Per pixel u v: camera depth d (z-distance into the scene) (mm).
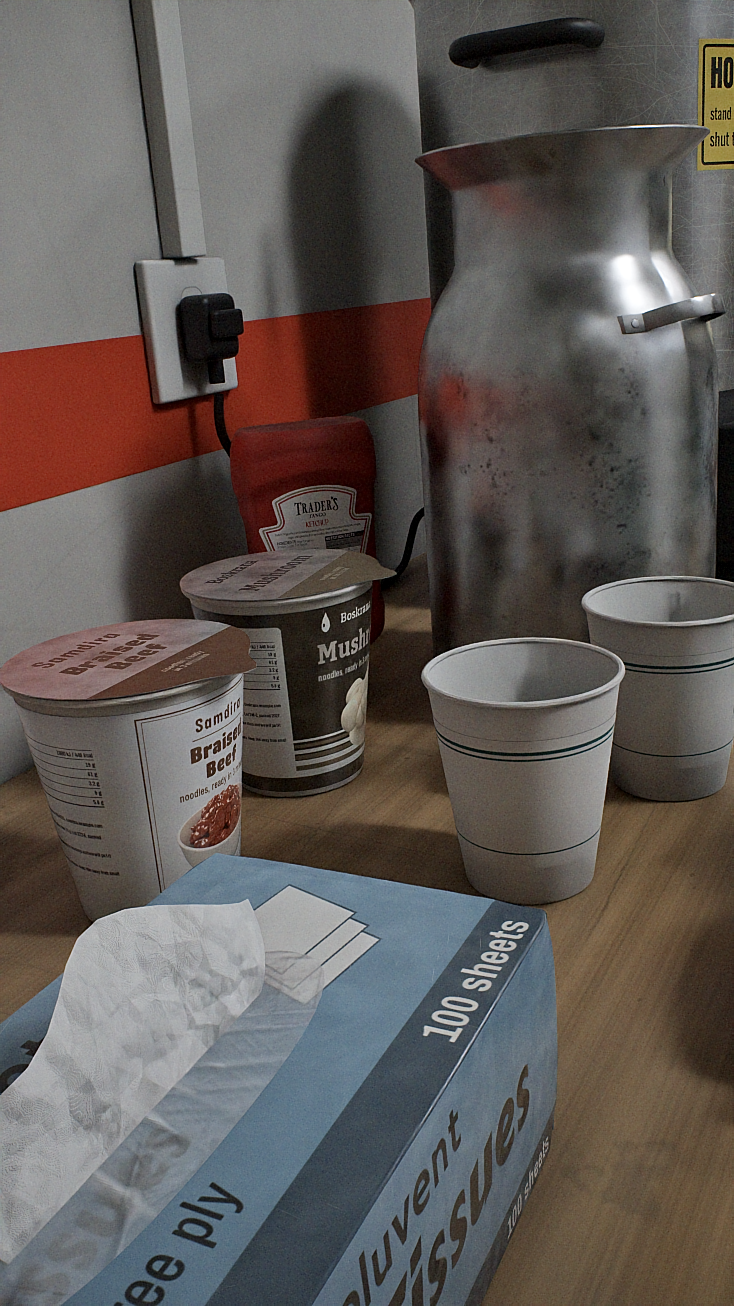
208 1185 231
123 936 262
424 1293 249
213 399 769
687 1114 345
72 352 650
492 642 495
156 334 700
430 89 795
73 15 631
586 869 467
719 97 730
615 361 568
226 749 455
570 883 462
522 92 734
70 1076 232
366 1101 251
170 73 681
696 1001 397
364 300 935
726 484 807
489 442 593
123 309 685
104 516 686
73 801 443
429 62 789
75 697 418
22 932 474
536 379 573
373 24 911
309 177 849
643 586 573
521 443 585
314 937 315
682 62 715
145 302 693
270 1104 252
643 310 572
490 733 433
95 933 257
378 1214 226
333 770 577
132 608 715
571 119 727
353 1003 285
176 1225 222
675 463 593
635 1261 297
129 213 683
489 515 606
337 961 303
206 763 447
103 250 666
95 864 454
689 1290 287
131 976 259
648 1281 290
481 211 588
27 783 621
